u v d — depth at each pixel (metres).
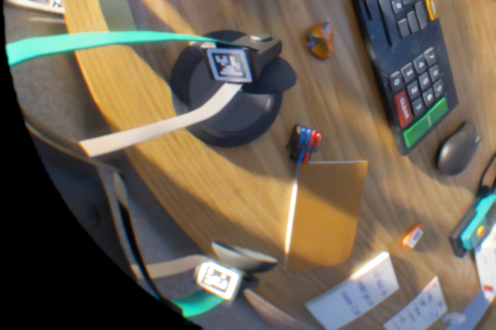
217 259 0.172
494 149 0.544
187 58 0.195
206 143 0.200
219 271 0.086
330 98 0.293
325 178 0.268
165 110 0.182
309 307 0.208
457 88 0.458
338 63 0.305
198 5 0.213
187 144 0.189
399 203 0.342
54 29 0.134
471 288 0.473
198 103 0.196
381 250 0.309
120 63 0.162
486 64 0.537
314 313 0.209
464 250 0.424
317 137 0.263
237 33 0.228
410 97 0.349
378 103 0.338
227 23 0.229
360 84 0.322
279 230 0.226
